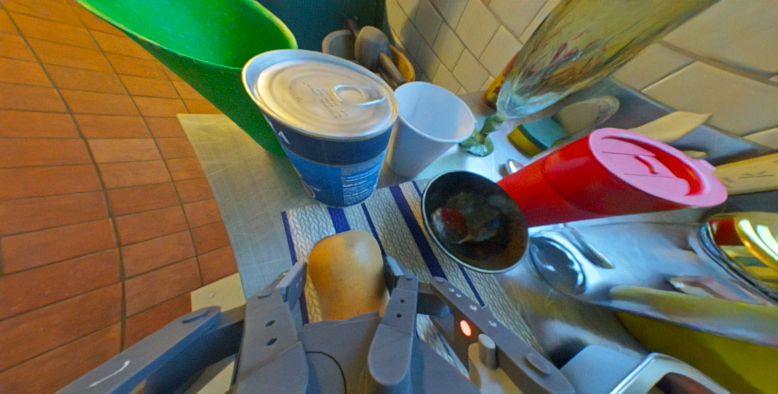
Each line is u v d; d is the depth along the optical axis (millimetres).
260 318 66
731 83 353
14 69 1037
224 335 77
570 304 215
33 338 709
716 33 351
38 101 995
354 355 58
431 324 162
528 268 222
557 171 161
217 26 146
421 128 226
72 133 963
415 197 221
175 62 109
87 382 59
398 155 195
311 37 687
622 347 208
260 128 154
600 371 167
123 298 760
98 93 1067
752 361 176
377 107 117
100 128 995
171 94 1159
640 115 396
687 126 341
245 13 142
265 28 144
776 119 346
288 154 122
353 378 52
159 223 867
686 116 353
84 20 1227
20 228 803
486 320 75
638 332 211
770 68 339
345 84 118
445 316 99
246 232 160
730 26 345
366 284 117
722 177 345
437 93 189
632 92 394
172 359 71
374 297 118
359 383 50
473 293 185
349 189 151
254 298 85
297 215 174
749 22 339
